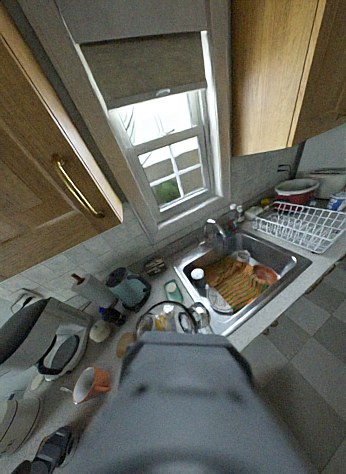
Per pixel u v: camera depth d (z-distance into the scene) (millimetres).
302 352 812
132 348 100
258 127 515
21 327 363
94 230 286
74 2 279
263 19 352
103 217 279
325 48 318
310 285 442
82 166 221
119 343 475
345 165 767
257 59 409
